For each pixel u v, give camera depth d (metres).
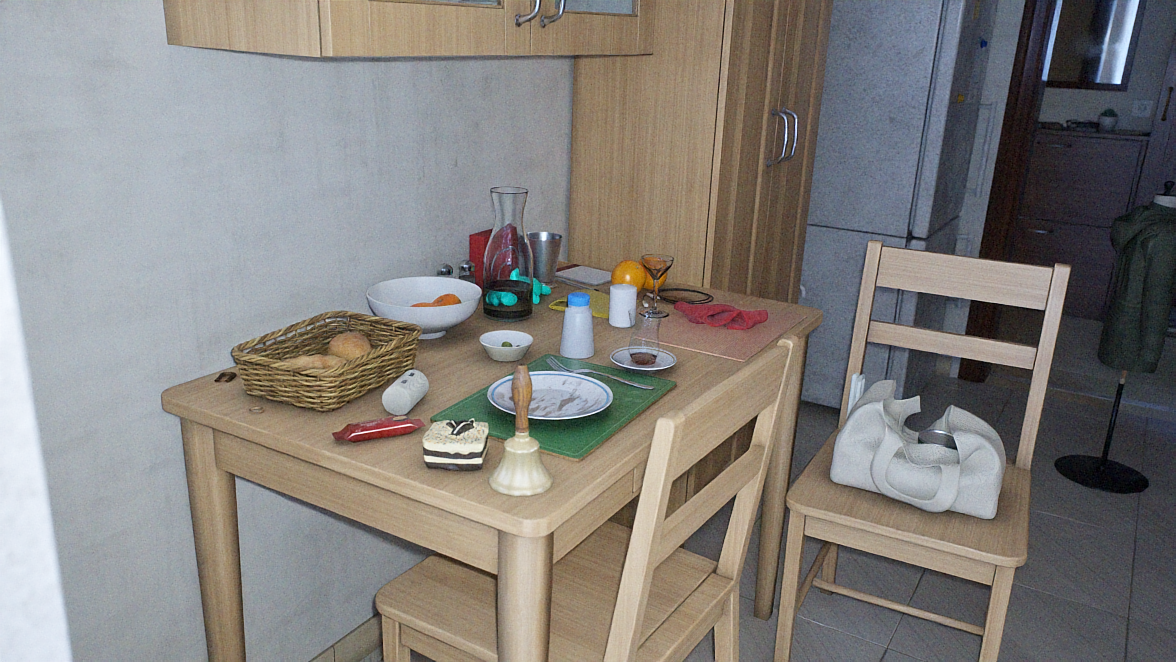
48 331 1.294
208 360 1.527
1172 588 2.414
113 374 1.389
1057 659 2.115
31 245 1.252
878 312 3.196
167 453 1.496
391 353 1.476
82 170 1.291
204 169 1.453
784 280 2.712
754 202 2.398
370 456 1.249
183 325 1.474
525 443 1.169
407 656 1.480
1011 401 3.598
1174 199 2.719
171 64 1.373
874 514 1.754
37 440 0.543
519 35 1.541
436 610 1.416
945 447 1.790
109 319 1.366
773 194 2.485
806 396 3.409
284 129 1.569
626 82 2.205
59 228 1.279
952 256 1.992
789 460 2.078
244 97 1.490
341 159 1.691
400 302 1.785
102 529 1.424
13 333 0.503
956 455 1.773
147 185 1.376
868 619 2.222
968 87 3.152
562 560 1.560
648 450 1.329
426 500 1.180
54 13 1.222
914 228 3.067
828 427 3.291
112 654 1.484
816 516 1.768
